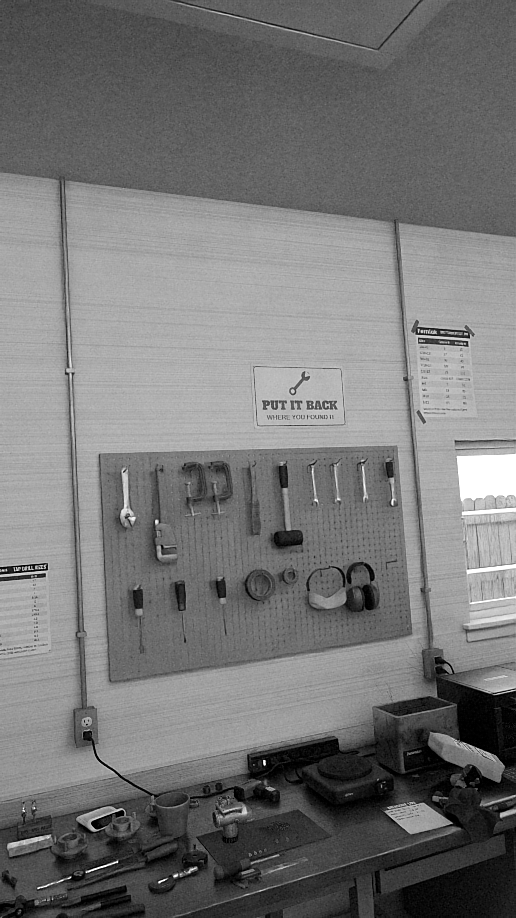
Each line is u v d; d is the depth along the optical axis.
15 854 2.001
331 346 2.867
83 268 2.489
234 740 2.537
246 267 2.748
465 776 2.199
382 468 2.878
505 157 2.533
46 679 2.303
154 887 1.771
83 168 2.418
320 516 2.741
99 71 1.898
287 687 2.640
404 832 1.999
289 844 1.965
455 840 1.983
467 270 3.196
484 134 2.361
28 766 2.255
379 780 2.246
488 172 2.643
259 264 2.772
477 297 3.203
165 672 2.438
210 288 2.677
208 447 2.610
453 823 2.034
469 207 2.954
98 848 2.019
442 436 3.045
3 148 2.256
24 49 1.791
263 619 2.603
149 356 2.554
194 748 2.476
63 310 2.446
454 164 2.562
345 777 2.247
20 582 2.296
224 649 2.531
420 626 2.902
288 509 2.632
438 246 3.142
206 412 2.620
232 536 2.587
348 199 2.801
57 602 2.341
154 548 2.466
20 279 2.398
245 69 1.930
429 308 3.087
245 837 2.024
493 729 2.450
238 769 2.508
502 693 2.463
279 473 2.648
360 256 2.968
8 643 2.263
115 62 1.865
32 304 2.406
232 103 2.087
